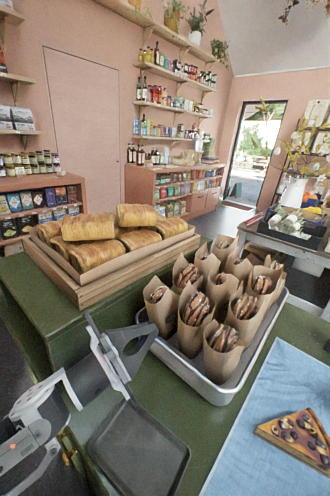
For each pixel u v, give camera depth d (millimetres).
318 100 3294
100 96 2490
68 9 1984
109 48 2371
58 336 371
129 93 2746
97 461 321
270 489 315
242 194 6099
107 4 2140
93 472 321
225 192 5313
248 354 511
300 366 494
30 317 385
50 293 442
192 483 316
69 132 2381
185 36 3071
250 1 3090
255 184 7674
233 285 500
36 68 1968
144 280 507
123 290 466
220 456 344
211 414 397
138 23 2465
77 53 2164
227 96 4387
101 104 2532
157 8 2612
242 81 4217
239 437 368
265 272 558
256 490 313
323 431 359
